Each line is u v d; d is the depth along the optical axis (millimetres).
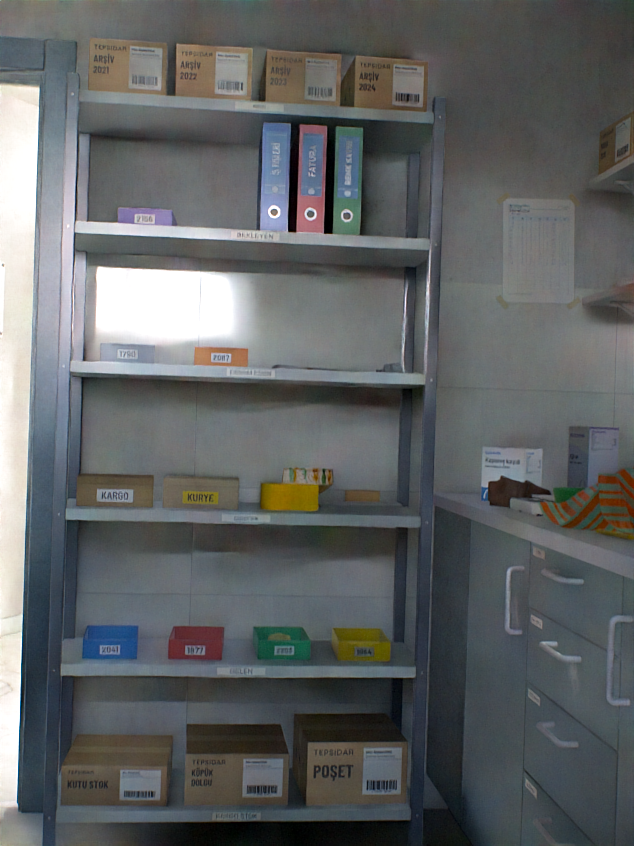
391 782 2898
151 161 3128
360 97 2873
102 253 3114
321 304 3183
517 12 3242
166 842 2907
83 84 3106
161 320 3133
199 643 2862
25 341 5591
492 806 2522
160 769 2825
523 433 3251
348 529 3195
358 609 3200
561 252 3259
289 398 3175
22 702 3097
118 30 3116
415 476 3216
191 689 3149
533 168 3250
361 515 2846
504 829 2423
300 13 3172
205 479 2877
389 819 2858
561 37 3257
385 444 3206
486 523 2589
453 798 2885
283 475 3047
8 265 5466
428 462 2860
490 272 3237
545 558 2204
